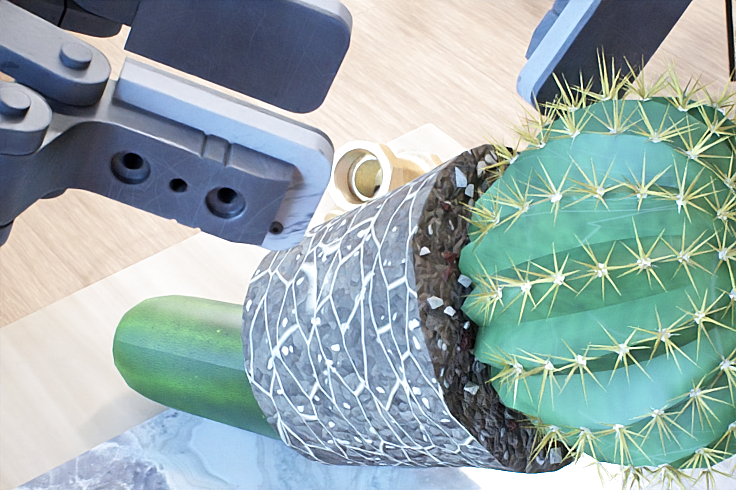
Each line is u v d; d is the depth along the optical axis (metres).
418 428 0.360
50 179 0.297
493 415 0.358
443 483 0.636
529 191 0.343
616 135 0.331
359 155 0.718
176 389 0.656
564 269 0.325
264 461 0.657
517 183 0.345
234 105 0.306
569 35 0.364
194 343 0.650
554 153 0.338
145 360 0.657
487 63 2.278
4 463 0.678
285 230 0.316
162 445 0.671
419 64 2.298
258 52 0.345
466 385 0.353
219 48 0.345
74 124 0.292
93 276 2.055
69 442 0.681
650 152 0.329
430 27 2.362
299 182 0.310
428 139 0.800
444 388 0.349
